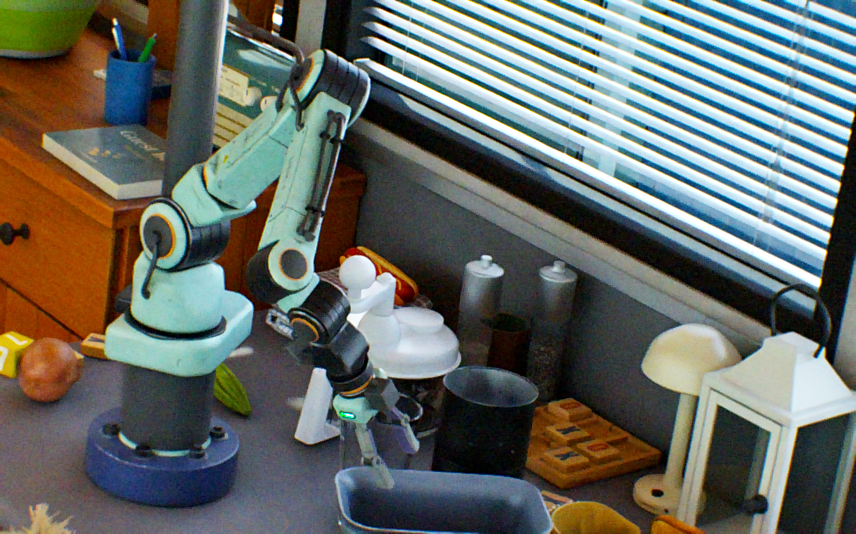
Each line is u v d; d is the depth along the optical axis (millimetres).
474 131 3158
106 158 3101
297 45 3342
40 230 3171
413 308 2890
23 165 3153
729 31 2733
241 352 3005
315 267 3262
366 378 2282
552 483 2766
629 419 2911
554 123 3010
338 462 2745
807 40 2657
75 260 3109
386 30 3235
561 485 2755
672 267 2825
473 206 3084
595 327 2938
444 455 2500
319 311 2221
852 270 2604
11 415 2740
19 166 3161
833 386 2567
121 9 3682
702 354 2657
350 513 2408
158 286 2530
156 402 2573
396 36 3214
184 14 2564
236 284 3181
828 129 2635
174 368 2542
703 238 2800
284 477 2689
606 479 2801
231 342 2606
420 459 2783
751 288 2738
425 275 3185
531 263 3016
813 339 2657
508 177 3034
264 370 2962
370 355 2782
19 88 3403
